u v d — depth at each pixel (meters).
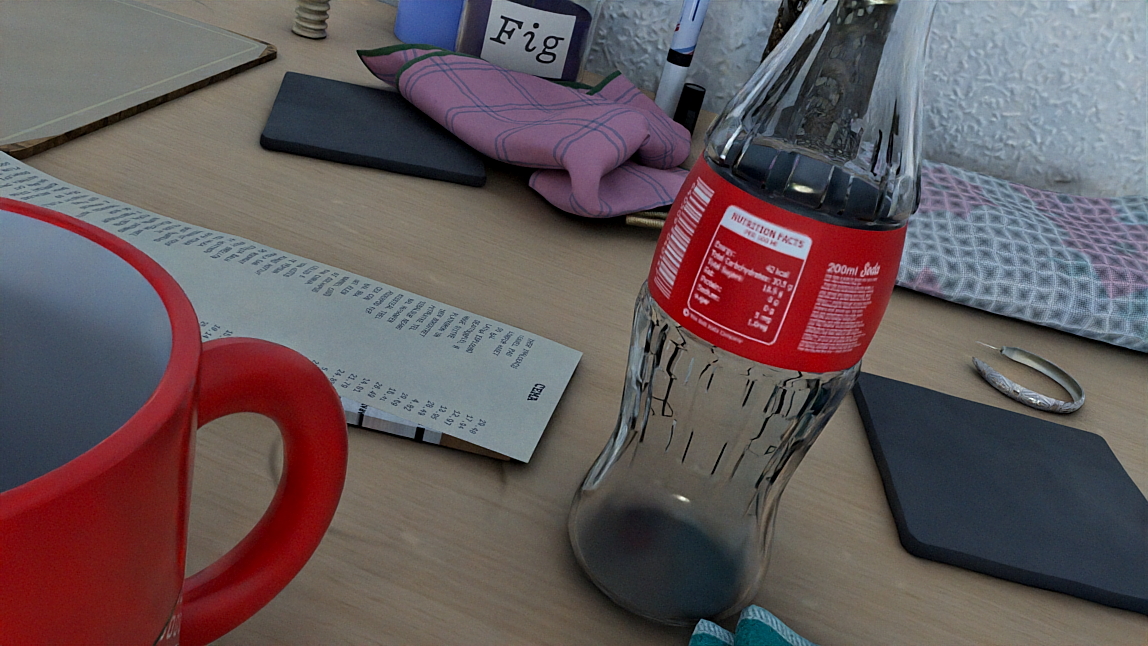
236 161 0.411
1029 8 0.622
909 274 0.464
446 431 0.276
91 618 0.113
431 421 0.278
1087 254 0.478
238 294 0.312
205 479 0.243
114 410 0.156
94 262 0.147
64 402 0.161
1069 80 0.631
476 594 0.232
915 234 0.477
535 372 0.315
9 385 0.161
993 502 0.315
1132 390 0.438
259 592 0.177
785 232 0.190
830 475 0.316
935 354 0.419
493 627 0.225
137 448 0.110
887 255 0.197
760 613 0.231
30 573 0.102
